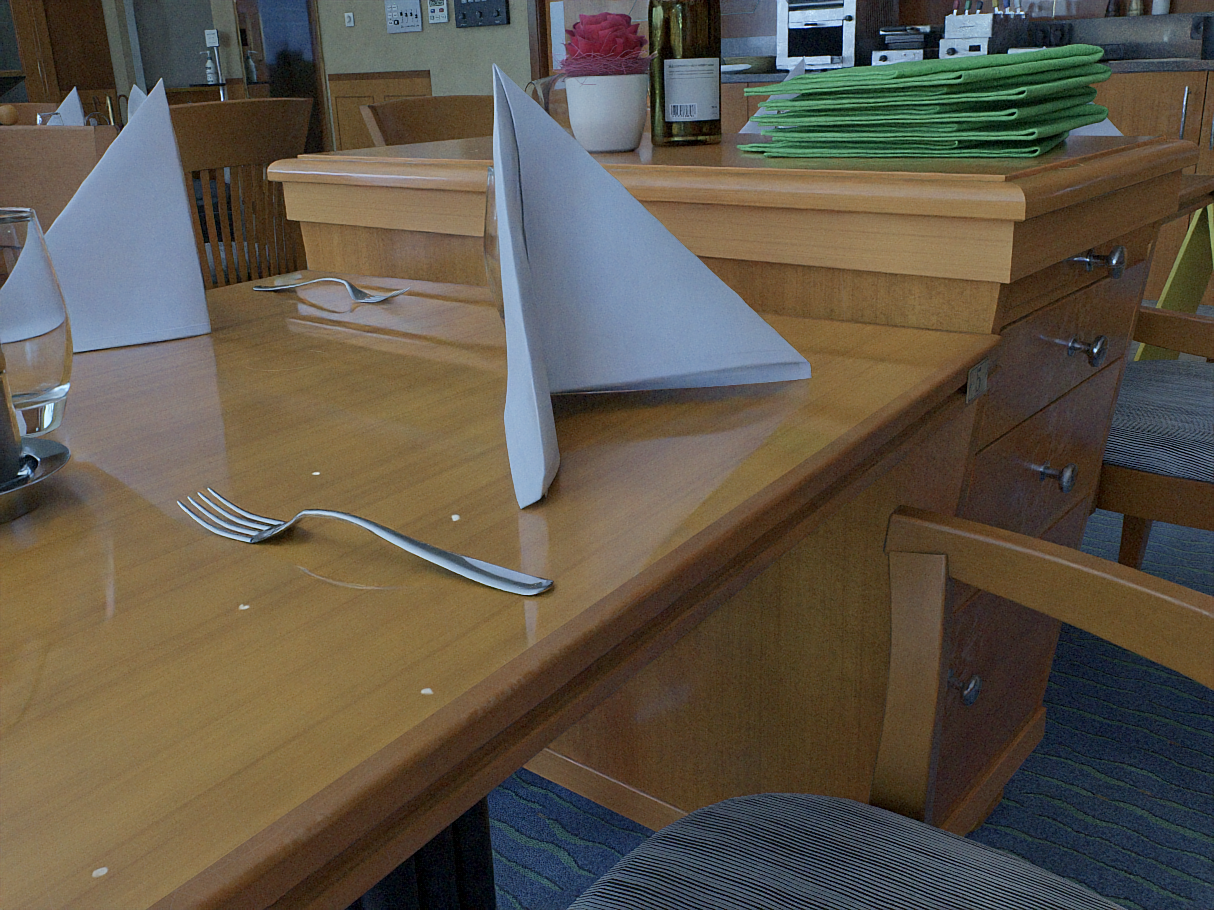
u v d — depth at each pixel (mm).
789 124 1068
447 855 913
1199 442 1411
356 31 7260
